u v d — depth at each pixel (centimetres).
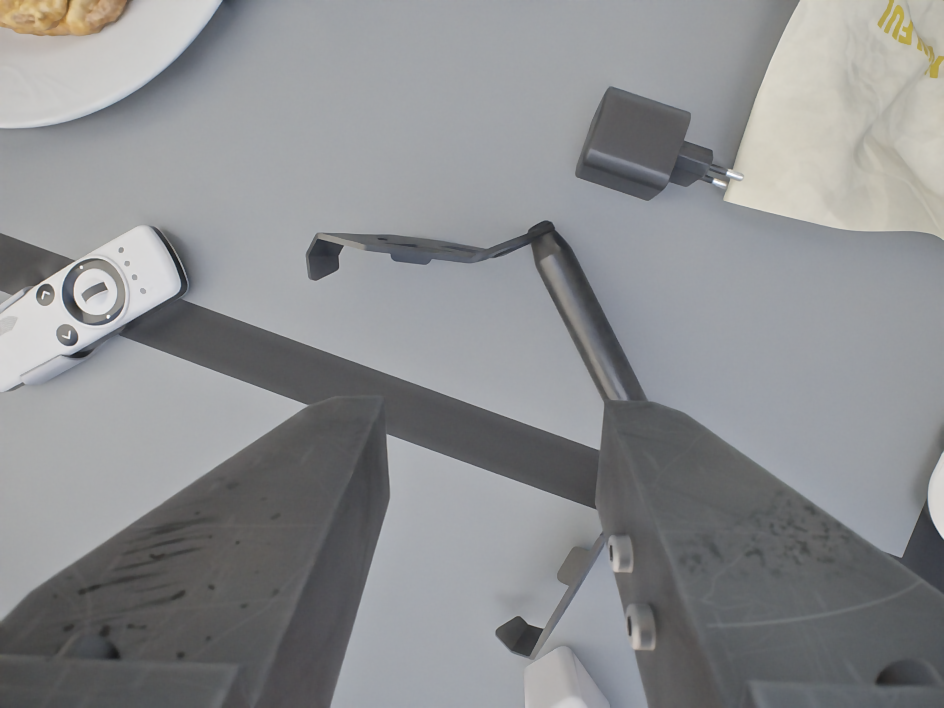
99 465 34.3
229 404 33.6
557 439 32.8
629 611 8.2
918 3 28.9
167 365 33.6
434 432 33.1
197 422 33.8
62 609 6.7
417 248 28.1
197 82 32.2
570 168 31.6
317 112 32.0
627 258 31.8
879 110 27.5
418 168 32.0
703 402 32.2
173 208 32.8
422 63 31.5
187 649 6.1
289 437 10.5
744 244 31.5
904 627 6.4
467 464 33.2
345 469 9.5
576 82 31.2
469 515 33.4
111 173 32.8
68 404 34.1
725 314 31.8
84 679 5.0
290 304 32.9
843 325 31.5
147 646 6.2
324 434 10.6
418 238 30.9
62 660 5.2
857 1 26.1
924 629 6.3
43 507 34.7
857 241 31.1
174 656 6.1
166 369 33.6
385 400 33.1
